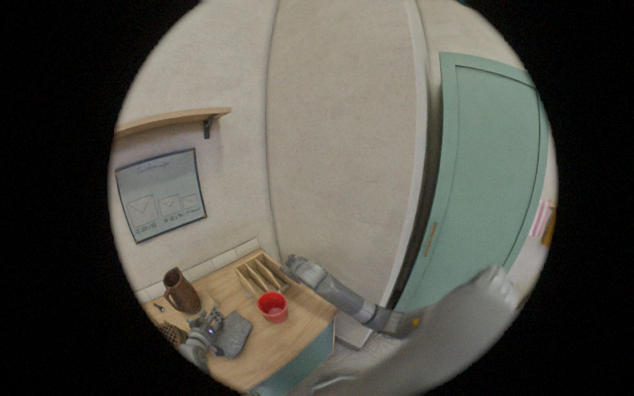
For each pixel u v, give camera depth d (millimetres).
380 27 342
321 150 598
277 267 628
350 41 414
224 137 607
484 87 408
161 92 302
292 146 682
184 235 497
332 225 655
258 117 725
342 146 543
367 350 857
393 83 391
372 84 427
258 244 852
